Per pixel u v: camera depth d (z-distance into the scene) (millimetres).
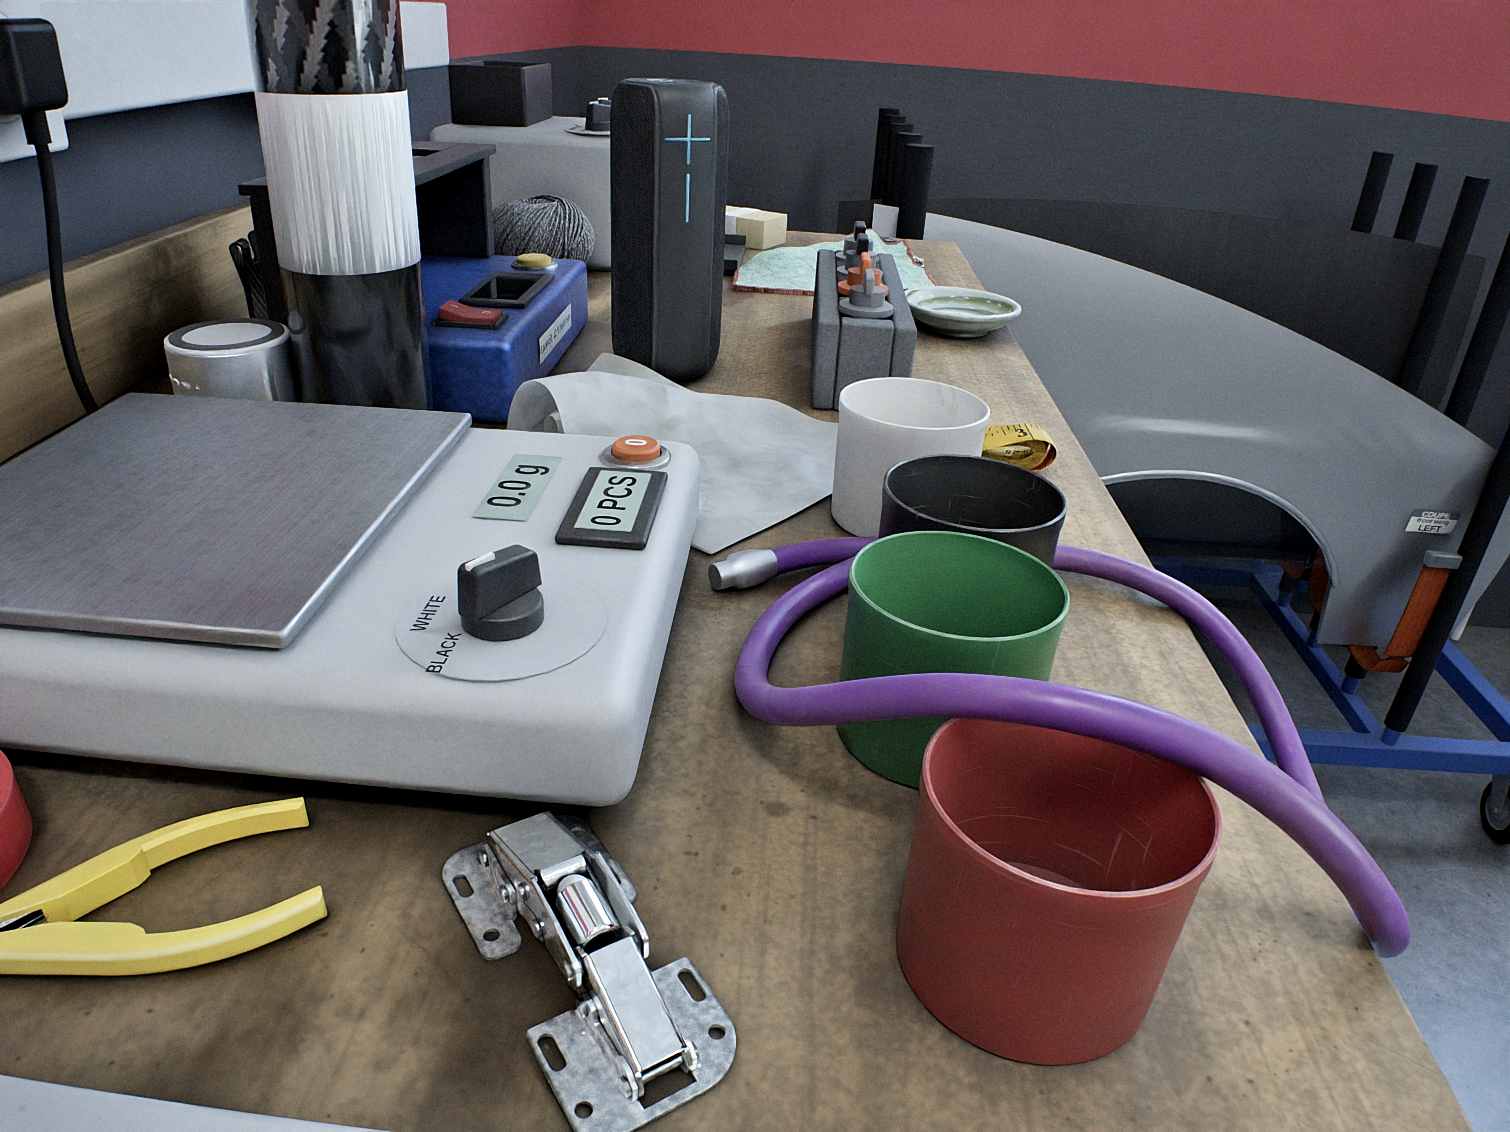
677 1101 225
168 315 638
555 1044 238
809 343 757
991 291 1294
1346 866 244
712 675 375
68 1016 234
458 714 278
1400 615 1538
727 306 840
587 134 871
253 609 291
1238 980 263
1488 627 2248
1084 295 1286
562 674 285
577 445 431
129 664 282
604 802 292
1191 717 366
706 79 1811
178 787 306
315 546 326
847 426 464
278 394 503
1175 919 221
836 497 487
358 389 498
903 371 614
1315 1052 244
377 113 447
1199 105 1776
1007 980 227
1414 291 1530
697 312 634
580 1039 236
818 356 613
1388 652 1495
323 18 418
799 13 1749
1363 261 1515
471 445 426
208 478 367
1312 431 1343
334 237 461
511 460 413
